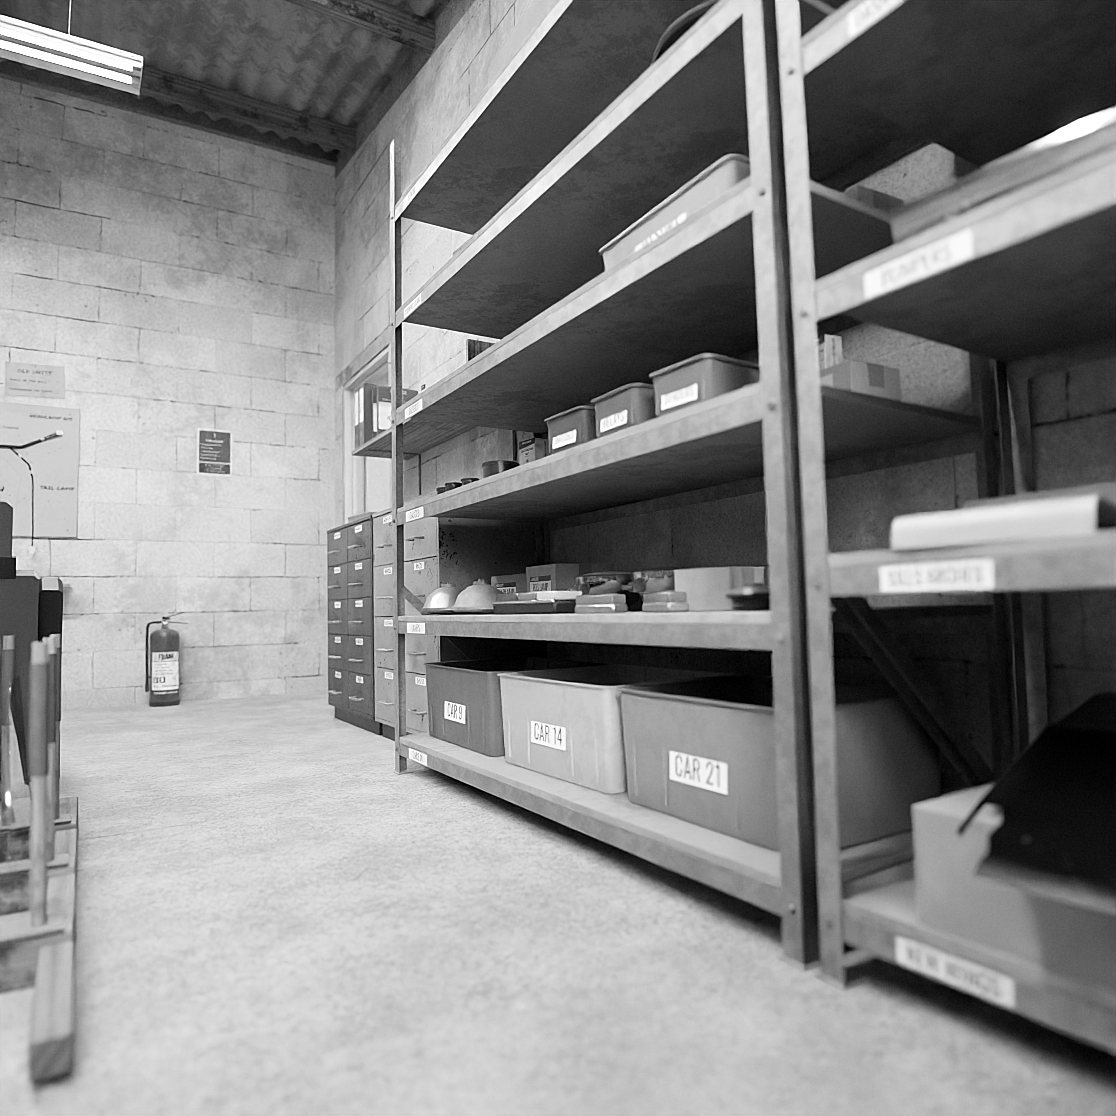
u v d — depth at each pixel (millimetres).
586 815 1605
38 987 978
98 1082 868
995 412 1500
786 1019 978
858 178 1774
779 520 1168
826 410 1322
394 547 2596
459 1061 904
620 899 1403
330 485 5412
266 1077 877
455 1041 947
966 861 923
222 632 4972
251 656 5057
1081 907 815
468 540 2798
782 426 1165
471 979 1109
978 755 1326
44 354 4543
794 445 1176
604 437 1567
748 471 1920
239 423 5112
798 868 1126
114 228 4785
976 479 1532
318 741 3216
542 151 2333
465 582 2781
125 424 4752
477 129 2216
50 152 4620
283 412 5271
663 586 1921
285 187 5375
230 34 4212
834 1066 873
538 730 1932
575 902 1394
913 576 980
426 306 2551
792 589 1152
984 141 1381
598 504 2474
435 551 2757
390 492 4445
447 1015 1010
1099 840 790
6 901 1371
